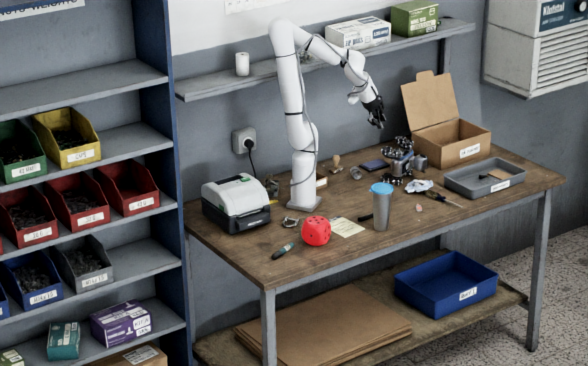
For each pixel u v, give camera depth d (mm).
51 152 3795
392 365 4869
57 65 3869
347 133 4789
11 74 3784
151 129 4061
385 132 4917
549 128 5552
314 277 3998
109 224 3935
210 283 4657
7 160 3695
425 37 4584
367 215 4224
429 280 5031
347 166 4682
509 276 5543
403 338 4618
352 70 4094
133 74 3871
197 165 4394
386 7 4654
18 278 3987
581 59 5005
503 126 5350
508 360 4889
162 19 3768
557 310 5251
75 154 3758
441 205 4333
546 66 4877
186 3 4095
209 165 4428
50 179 3734
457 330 5110
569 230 5959
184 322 4302
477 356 4920
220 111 4362
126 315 4190
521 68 4873
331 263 3957
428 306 4744
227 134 4423
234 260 3970
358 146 4855
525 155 5523
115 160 3852
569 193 5840
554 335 5061
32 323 4201
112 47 3965
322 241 4026
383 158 4749
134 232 4315
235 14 4236
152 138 3984
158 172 4143
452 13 4884
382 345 4544
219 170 4466
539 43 4785
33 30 3771
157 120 4025
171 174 4048
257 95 4437
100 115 4038
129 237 4310
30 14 3744
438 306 4708
